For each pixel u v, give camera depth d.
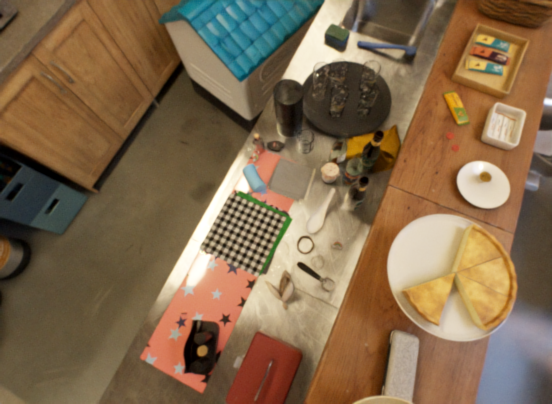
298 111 0.974
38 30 1.331
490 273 0.626
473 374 0.689
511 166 0.851
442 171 0.853
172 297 0.941
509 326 1.717
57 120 1.590
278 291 0.898
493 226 0.800
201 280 0.951
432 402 0.674
